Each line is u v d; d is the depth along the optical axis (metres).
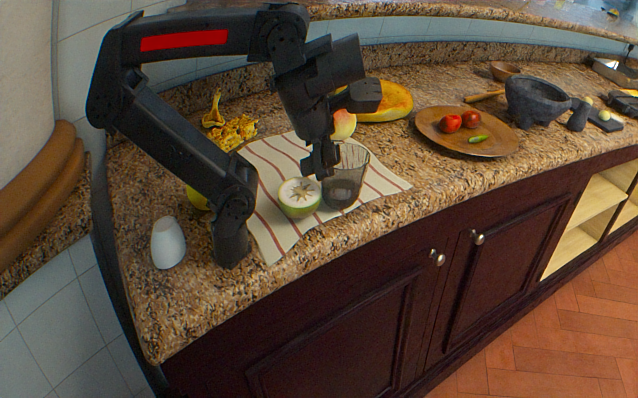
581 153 1.213
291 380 0.754
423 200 0.752
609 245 2.538
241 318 0.508
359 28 0.916
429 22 1.121
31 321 0.226
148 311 0.348
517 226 1.314
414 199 0.738
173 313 0.373
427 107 0.956
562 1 1.886
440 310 1.227
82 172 0.323
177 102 0.537
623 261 2.646
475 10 0.912
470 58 1.395
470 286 1.307
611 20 2.045
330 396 0.940
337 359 0.881
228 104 0.674
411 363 1.274
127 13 0.261
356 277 0.758
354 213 0.647
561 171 1.246
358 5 0.624
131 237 0.375
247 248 0.485
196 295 0.408
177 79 0.509
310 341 0.738
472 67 1.361
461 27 1.256
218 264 0.454
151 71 0.423
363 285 0.813
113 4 0.209
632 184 2.181
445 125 0.910
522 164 0.994
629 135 1.488
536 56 1.716
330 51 0.358
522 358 1.820
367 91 0.452
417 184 0.770
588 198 2.003
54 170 0.224
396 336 1.082
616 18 2.349
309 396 0.851
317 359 0.806
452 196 0.814
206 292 0.420
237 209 0.408
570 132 1.260
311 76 0.361
